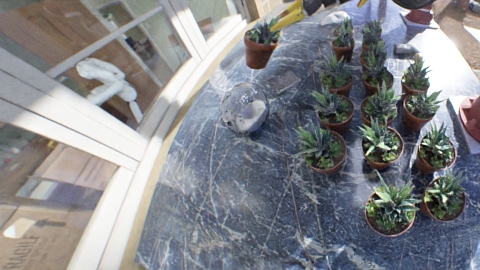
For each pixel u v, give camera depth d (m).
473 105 0.460
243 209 0.288
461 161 0.413
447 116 0.500
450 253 0.278
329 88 0.417
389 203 0.251
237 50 0.670
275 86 0.509
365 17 0.927
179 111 0.461
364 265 0.261
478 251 0.275
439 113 0.504
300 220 0.300
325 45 0.690
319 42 0.705
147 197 0.229
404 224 0.253
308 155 0.289
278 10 1.034
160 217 0.196
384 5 1.129
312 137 0.297
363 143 0.340
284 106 0.472
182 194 0.258
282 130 0.423
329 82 0.418
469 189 0.367
